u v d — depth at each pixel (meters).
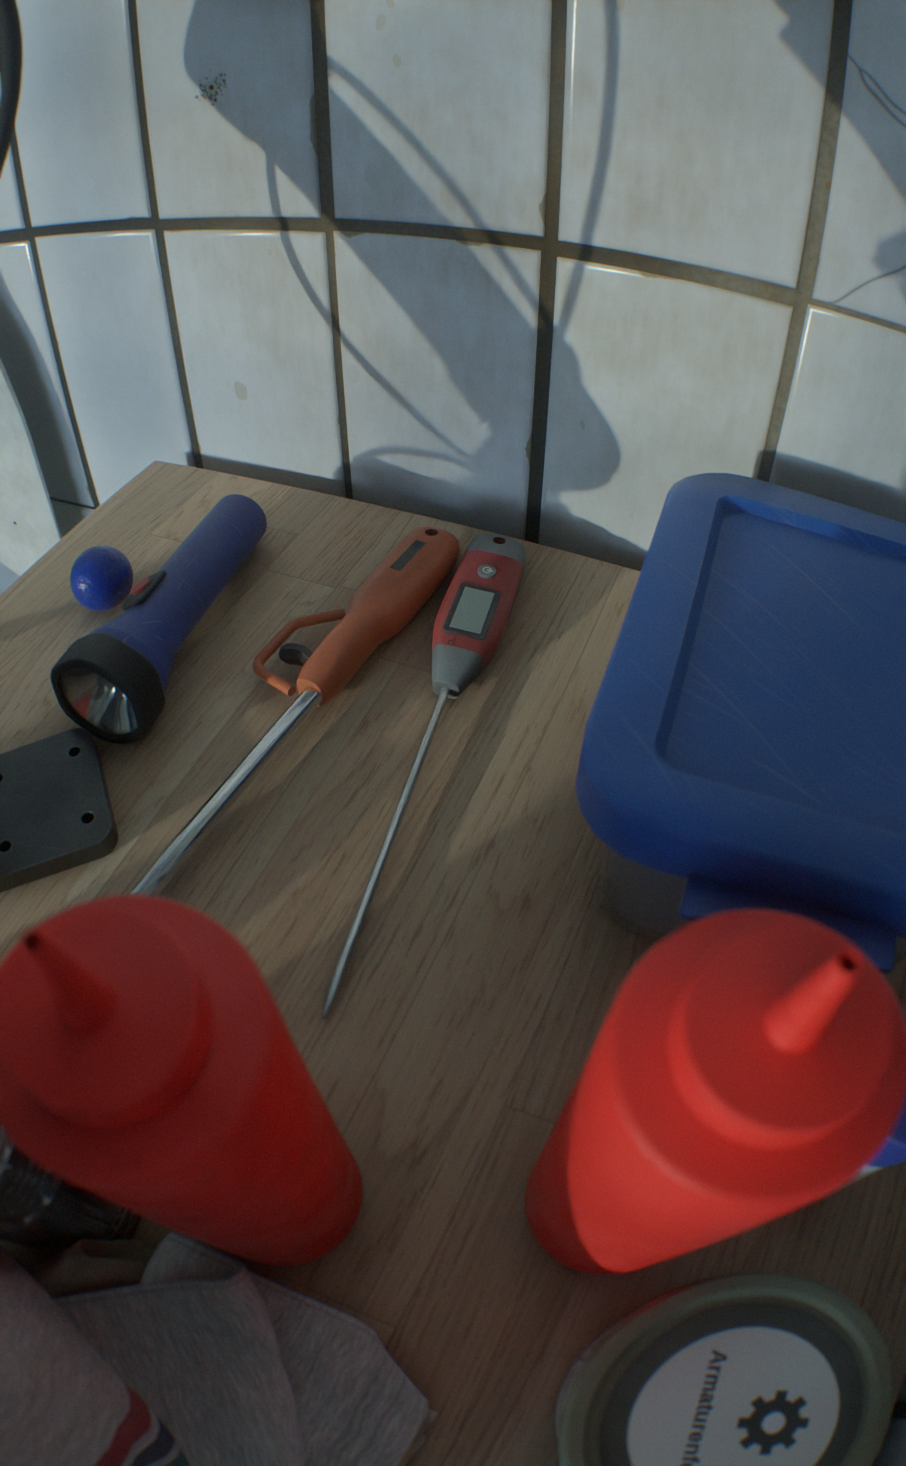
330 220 0.399
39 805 0.334
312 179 0.381
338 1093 0.264
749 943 0.123
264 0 0.306
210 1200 0.125
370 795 0.353
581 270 0.368
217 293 0.457
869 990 0.115
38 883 0.319
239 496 0.453
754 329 0.352
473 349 0.424
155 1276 0.195
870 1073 0.106
